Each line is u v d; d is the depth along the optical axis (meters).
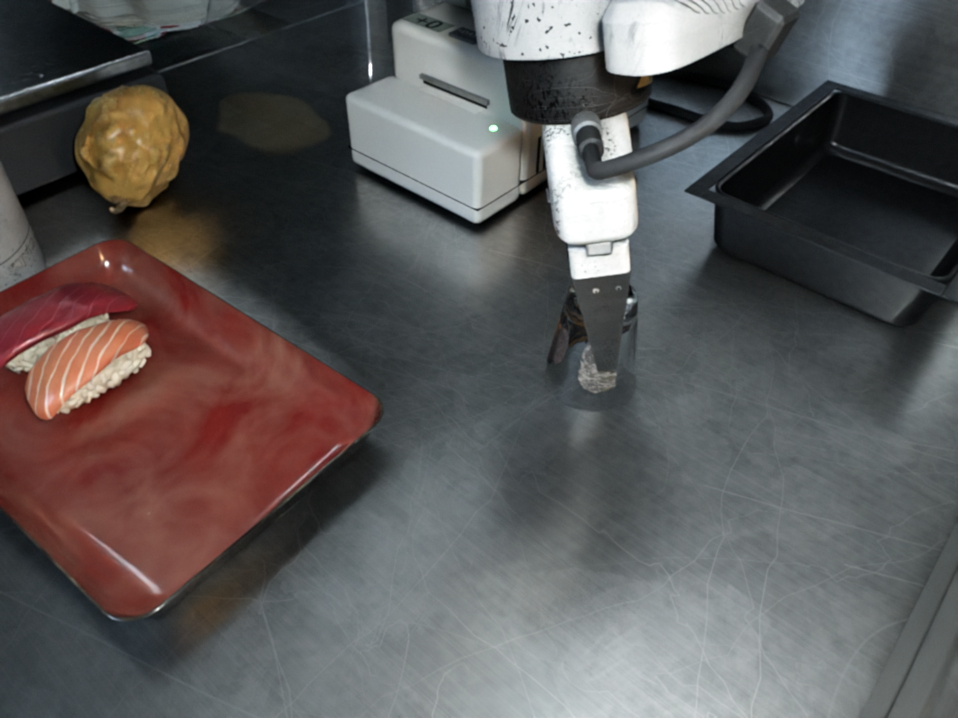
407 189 0.527
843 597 0.310
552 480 0.350
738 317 0.435
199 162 0.549
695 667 0.288
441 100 0.504
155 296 0.433
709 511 0.339
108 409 0.375
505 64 0.298
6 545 0.321
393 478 0.349
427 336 0.419
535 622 0.300
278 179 0.534
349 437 0.362
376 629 0.297
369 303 0.439
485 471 0.353
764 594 0.310
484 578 0.314
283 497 0.338
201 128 0.586
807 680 0.285
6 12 0.577
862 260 0.403
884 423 0.378
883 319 0.428
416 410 0.380
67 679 0.281
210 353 0.404
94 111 0.472
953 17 0.522
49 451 0.355
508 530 0.330
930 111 0.530
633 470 0.355
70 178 0.531
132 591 0.304
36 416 0.371
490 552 0.322
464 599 0.307
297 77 0.654
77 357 0.362
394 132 0.495
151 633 0.295
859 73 0.579
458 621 0.300
